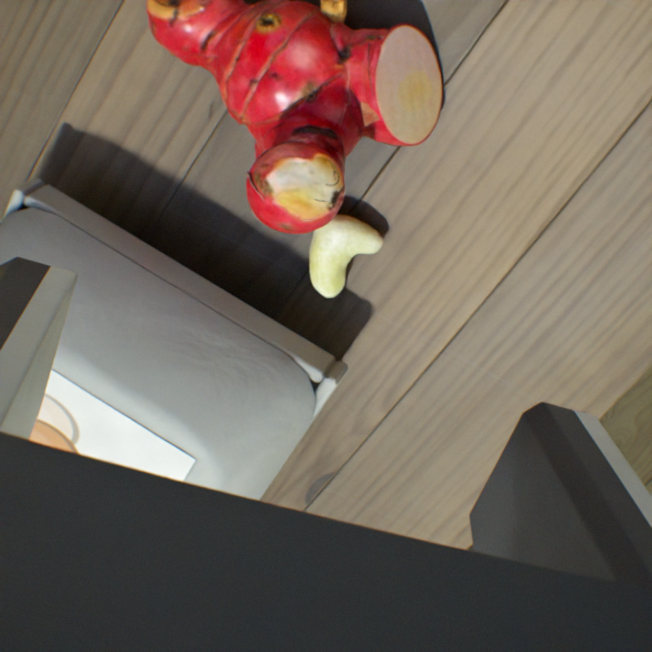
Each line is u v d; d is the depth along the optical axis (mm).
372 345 332
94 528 57
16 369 94
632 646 62
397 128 274
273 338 304
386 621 58
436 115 288
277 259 329
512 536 123
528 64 283
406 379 333
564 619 63
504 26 280
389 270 320
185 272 310
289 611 56
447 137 298
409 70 276
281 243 326
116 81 320
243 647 52
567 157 290
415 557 64
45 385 127
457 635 58
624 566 97
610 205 292
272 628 54
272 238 327
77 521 57
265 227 326
